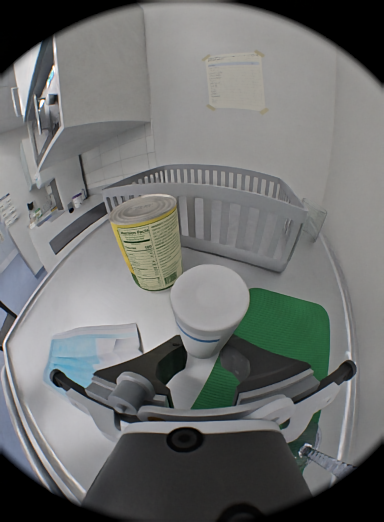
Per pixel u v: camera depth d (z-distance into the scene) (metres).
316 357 0.089
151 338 0.144
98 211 0.516
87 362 0.106
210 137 0.391
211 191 0.161
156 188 0.188
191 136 0.412
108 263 0.234
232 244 0.245
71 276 0.216
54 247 0.360
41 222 0.851
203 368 0.117
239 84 0.153
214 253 0.227
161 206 0.141
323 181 0.278
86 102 0.116
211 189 0.159
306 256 0.218
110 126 0.292
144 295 0.186
